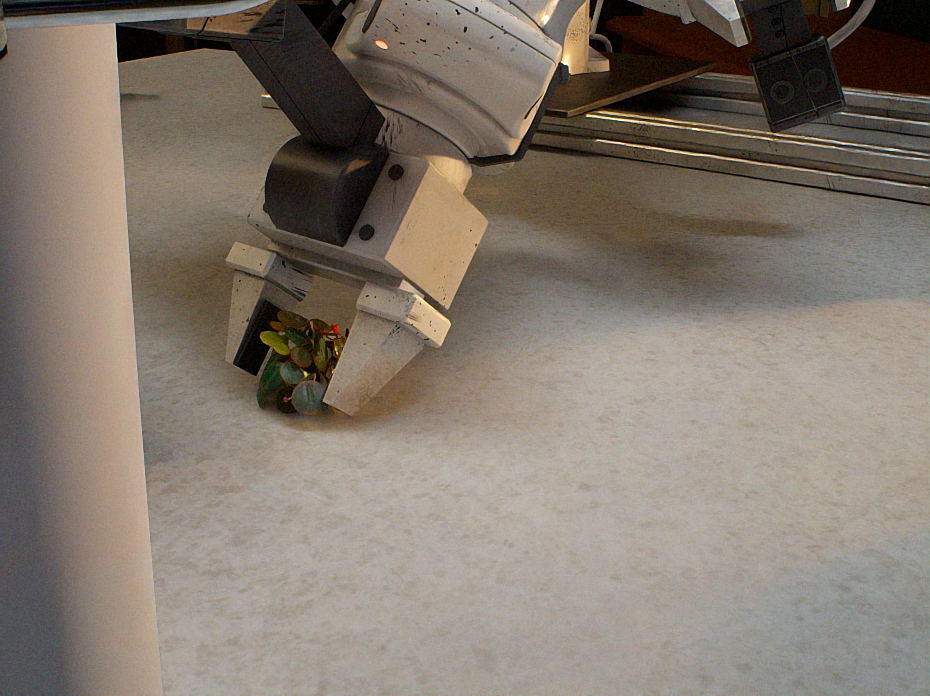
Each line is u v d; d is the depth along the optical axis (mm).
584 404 423
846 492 360
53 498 202
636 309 517
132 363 214
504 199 699
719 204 687
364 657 285
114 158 192
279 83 376
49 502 202
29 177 175
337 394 396
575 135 820
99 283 194
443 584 315
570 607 304
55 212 181
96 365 199
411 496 360
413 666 281
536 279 557
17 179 174
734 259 586
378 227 391
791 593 309
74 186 182
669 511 351
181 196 711
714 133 752
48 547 206
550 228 639
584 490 363
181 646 289
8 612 209
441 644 290
